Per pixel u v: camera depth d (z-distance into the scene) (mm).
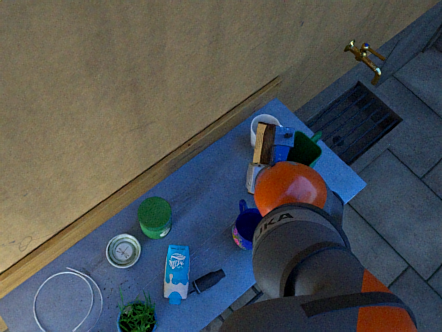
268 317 458
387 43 2030
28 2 574
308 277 547
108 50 757
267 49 1199
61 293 1199
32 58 654
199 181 1348
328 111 2011
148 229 1184
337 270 526
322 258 551
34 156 843
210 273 1175
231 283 1223
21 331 1155
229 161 1380
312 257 559
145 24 771
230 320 486
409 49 2374
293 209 653
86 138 919
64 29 654
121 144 1042
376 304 458
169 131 1168
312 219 626
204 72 1052
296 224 613
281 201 758
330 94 1926
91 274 1223
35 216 1023
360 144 2089
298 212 642
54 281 1212
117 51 775
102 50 746
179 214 1302
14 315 1171
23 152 810
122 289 1208
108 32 723
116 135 994
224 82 1171
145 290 1209
